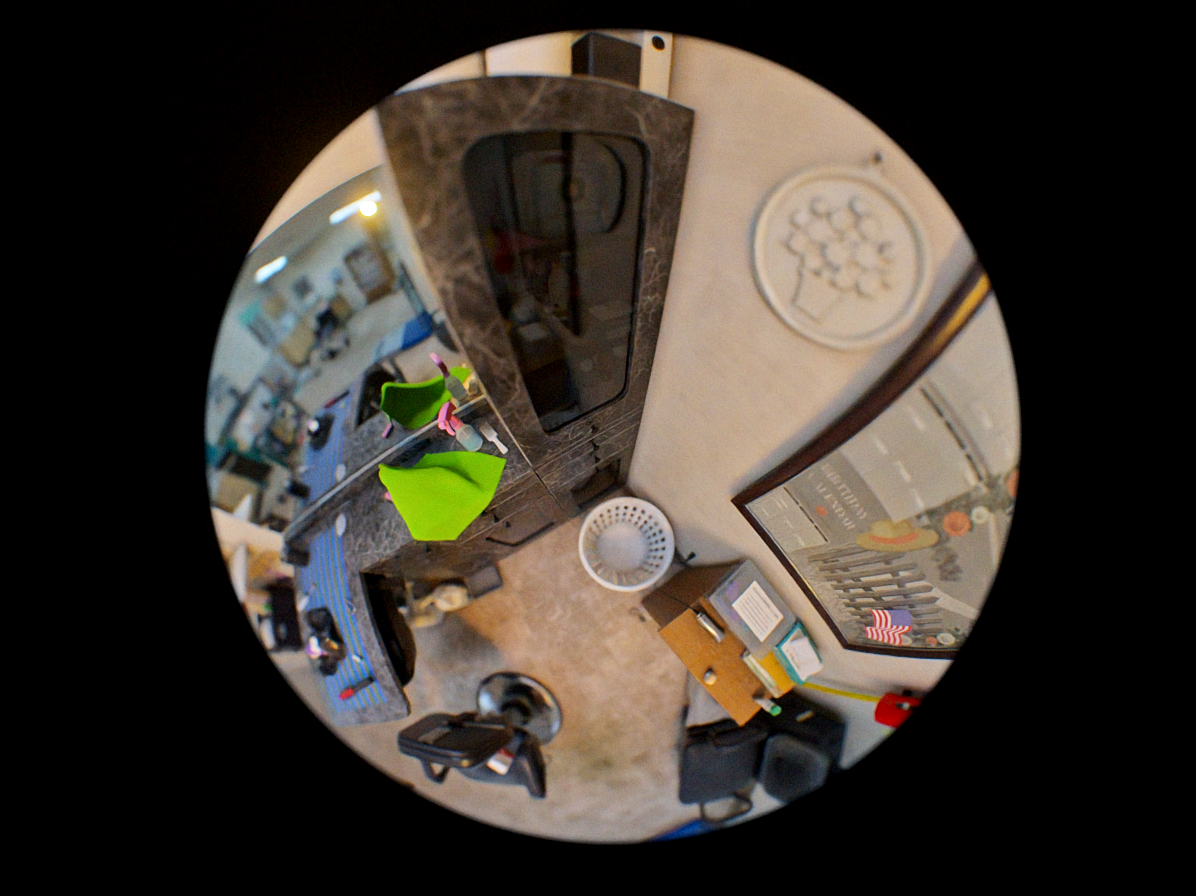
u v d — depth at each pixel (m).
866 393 0.211
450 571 0.906
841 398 0.258
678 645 0.572
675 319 0.491
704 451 0.652
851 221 0.118
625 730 0.756
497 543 0.982
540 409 0.633
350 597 0.387
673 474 0.895
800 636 0.472
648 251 0.348
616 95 0.104
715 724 0.608
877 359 0.185
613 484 1.488
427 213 0.139
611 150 0.278
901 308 0.124
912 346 0.128
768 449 0.441
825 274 0.186
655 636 1.114
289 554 0.310
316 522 0.474
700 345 0.472
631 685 0.939
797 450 0.374
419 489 0.534
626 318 0.518
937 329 0.088
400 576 0.745
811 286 0.212
